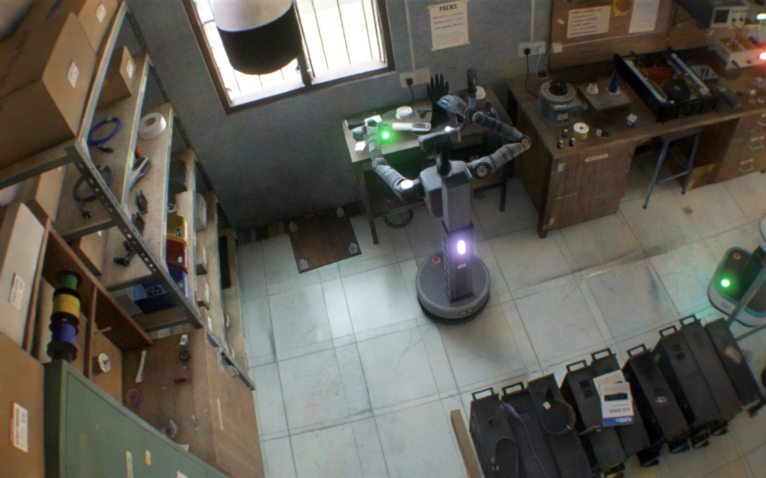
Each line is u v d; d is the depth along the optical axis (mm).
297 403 3164
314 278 3697
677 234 3519
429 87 3013
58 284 2047
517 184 3973
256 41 658
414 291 3539
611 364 2556
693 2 2926
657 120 3016
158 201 2483
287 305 3593
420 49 3149
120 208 1932
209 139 3308
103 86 2318
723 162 3461
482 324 3332
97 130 2293
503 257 3607
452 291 3126
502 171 3526
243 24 637
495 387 3072
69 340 1783
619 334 3148
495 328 3304
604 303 3293
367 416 3067
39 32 1730
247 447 2694
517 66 3388
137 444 1515
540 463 2317
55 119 1602
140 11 2528
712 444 2609
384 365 3252
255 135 3375
